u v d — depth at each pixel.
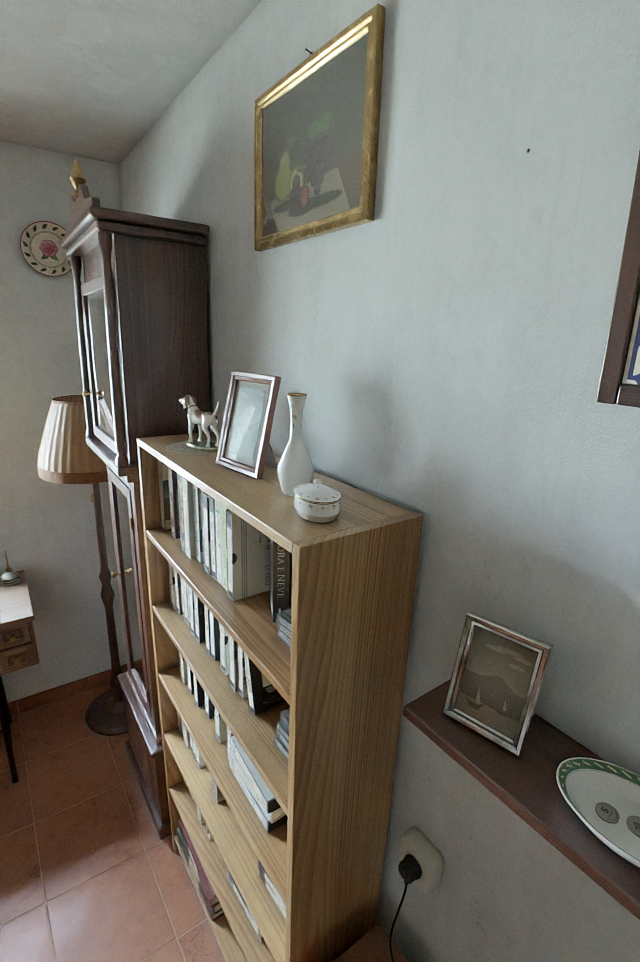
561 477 0.578
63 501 2.143
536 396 0.591
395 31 0.684
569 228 0.528
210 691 1.037
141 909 1.479
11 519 2.034
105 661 2.460
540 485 0.603
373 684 0.789
